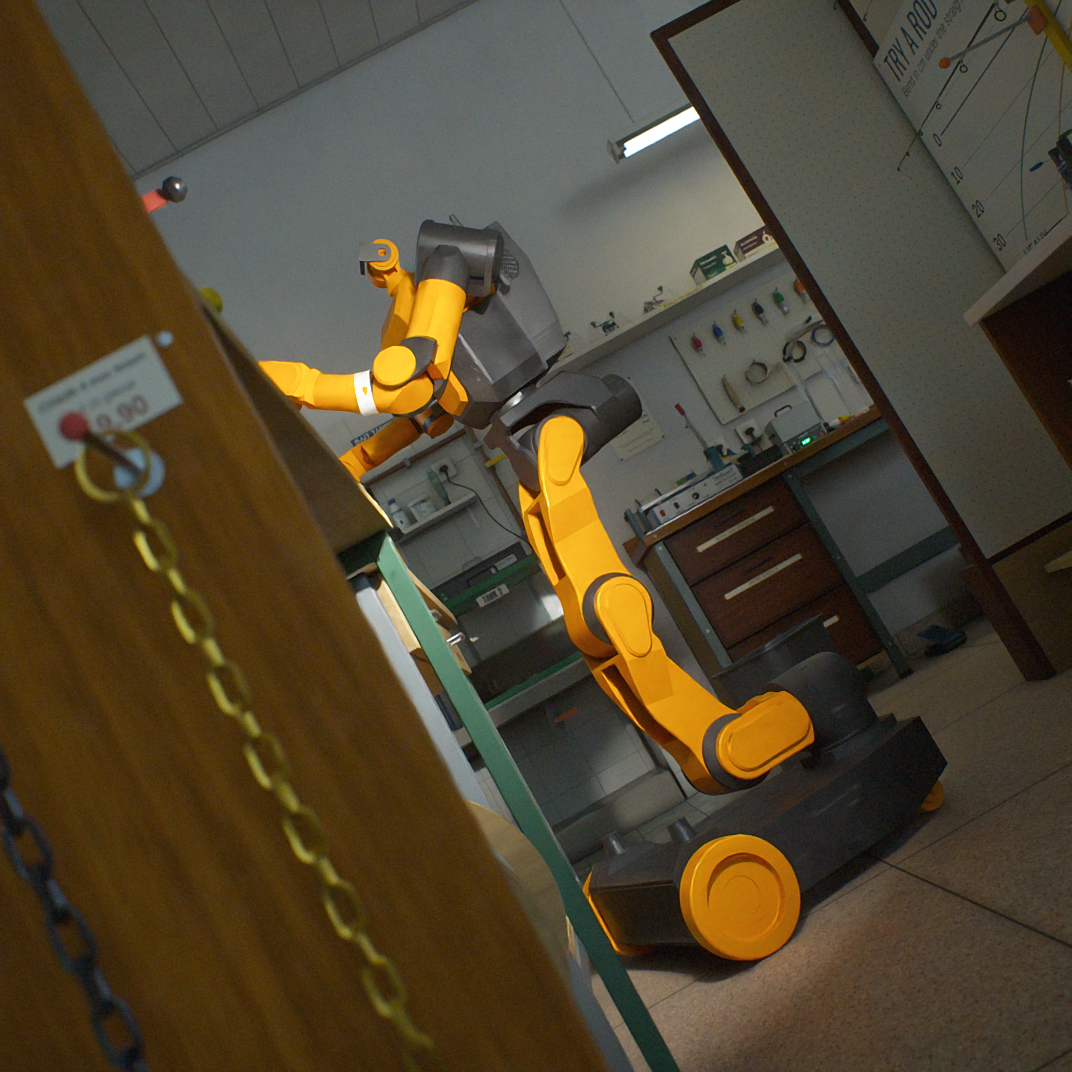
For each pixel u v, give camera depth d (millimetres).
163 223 5579
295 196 5588
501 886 662
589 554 2477
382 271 2552
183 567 688
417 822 667
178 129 5438
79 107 726
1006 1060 1280
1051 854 1821
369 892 663
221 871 665
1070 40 2540
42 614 686
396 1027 653
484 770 5216
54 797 672
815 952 1983
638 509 5058
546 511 2460
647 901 2299
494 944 658
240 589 686
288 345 5494
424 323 2298
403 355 2259
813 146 3306
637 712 2508
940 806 2456
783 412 5421
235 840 667
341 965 658
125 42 4737
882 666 5253
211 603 685
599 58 5657
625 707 2504
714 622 4676
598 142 5602
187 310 708
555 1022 652
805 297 5434
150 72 4979
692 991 2149
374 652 680
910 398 3209
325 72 5622
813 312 5459
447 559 5340
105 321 708
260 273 5541
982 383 3212
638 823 4604
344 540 1561
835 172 3295
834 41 3346
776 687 2531
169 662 681
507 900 661
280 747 674
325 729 675
